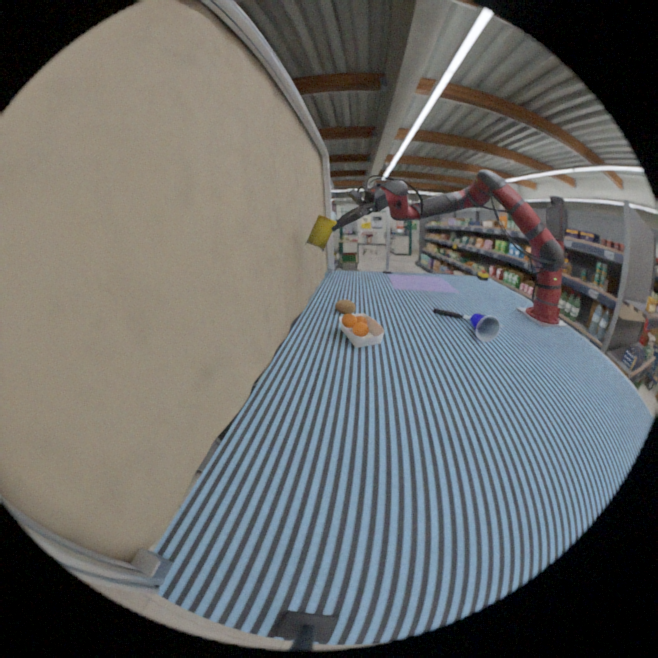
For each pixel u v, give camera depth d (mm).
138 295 206
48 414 79
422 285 1229
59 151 67
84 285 137
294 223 774
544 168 2549
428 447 291
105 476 112
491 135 2601
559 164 2057
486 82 1010
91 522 58
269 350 580
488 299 948
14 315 63
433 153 4648
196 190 267
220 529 171
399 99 1681
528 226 492
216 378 350
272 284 603
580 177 1834
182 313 276
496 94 1166
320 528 182
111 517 86
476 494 173
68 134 66
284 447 329
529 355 458
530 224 481
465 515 147
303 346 662
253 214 460
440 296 1028
